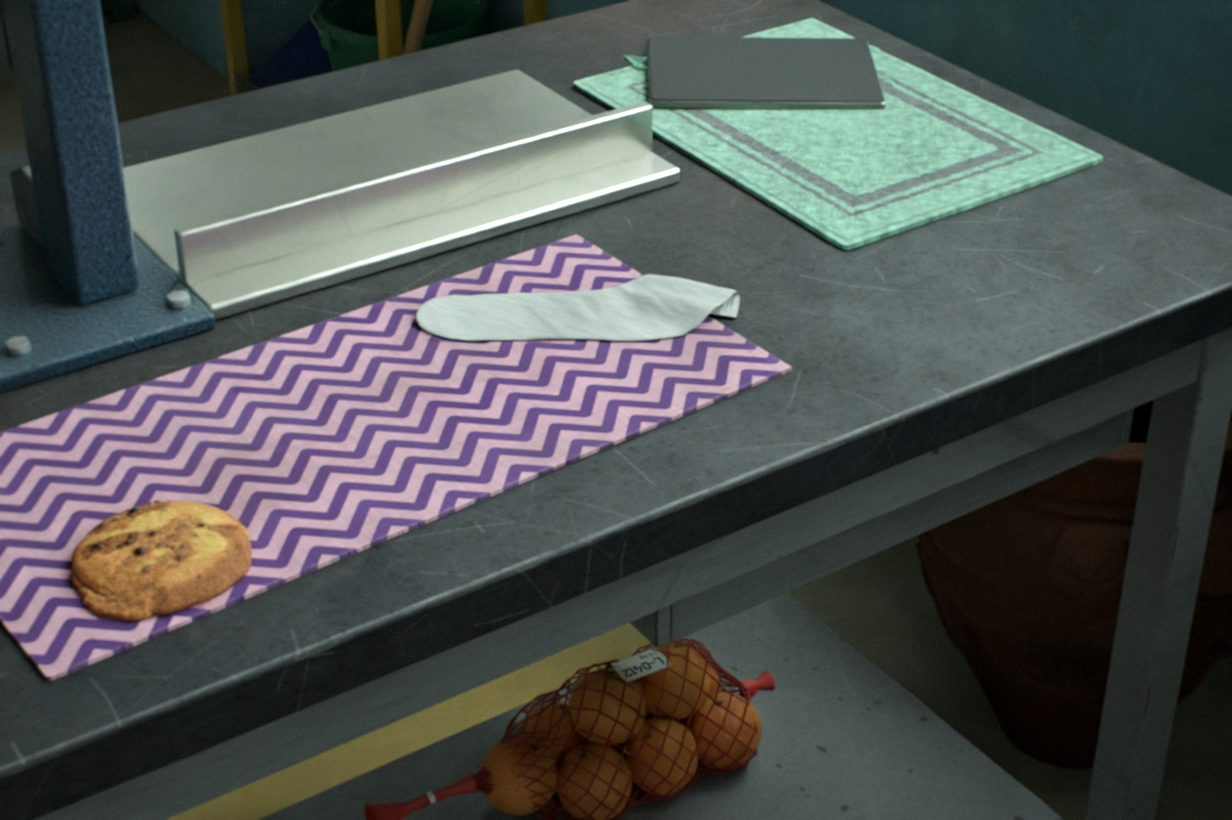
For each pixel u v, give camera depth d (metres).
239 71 3.699
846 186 1.515
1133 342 1.355
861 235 1.445
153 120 1.617
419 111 1.608
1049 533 1.936
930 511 1.466
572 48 1.758
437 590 1.087
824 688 2.028
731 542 1.270
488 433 1.217
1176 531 1.574
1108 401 1.446
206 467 1.182
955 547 2.015
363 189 1.406
